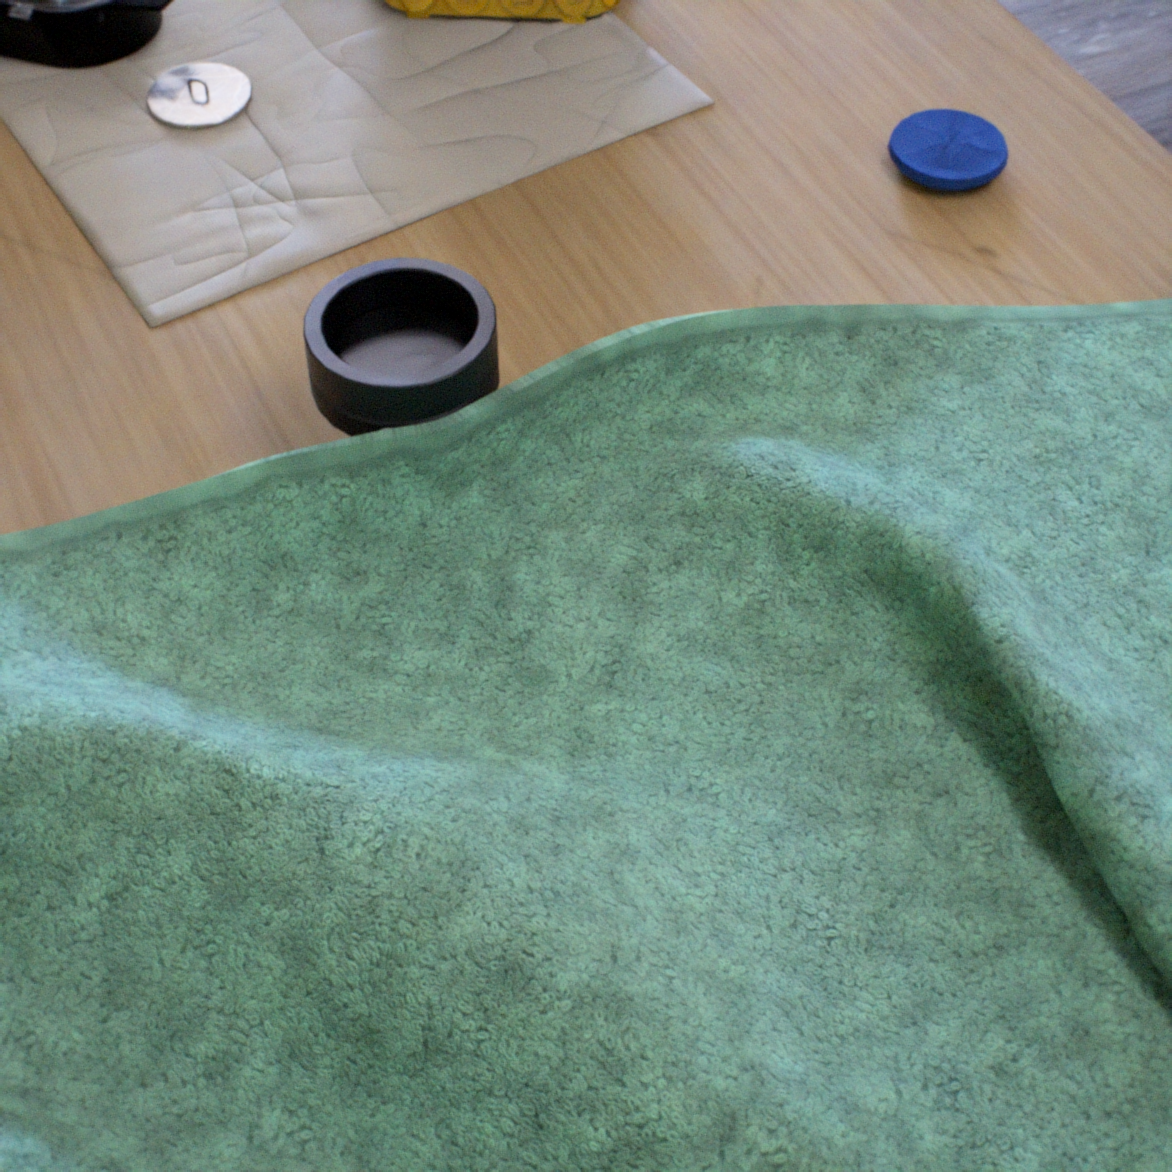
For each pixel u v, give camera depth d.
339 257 0.595
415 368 0.511
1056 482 0.524
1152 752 0.453
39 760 0.426
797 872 0.442
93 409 0.552
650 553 0.508
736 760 0.464
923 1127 0.403
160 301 0.581
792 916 0.434
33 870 0.426
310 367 0.505
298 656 0.487
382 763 0.431
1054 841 0.447
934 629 0.479
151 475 0.535
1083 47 2.157
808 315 0.551
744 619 0.491
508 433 0.516
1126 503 0.517
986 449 0.533
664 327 0.533
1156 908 0.416
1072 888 0.439
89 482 0.533
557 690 0.480
